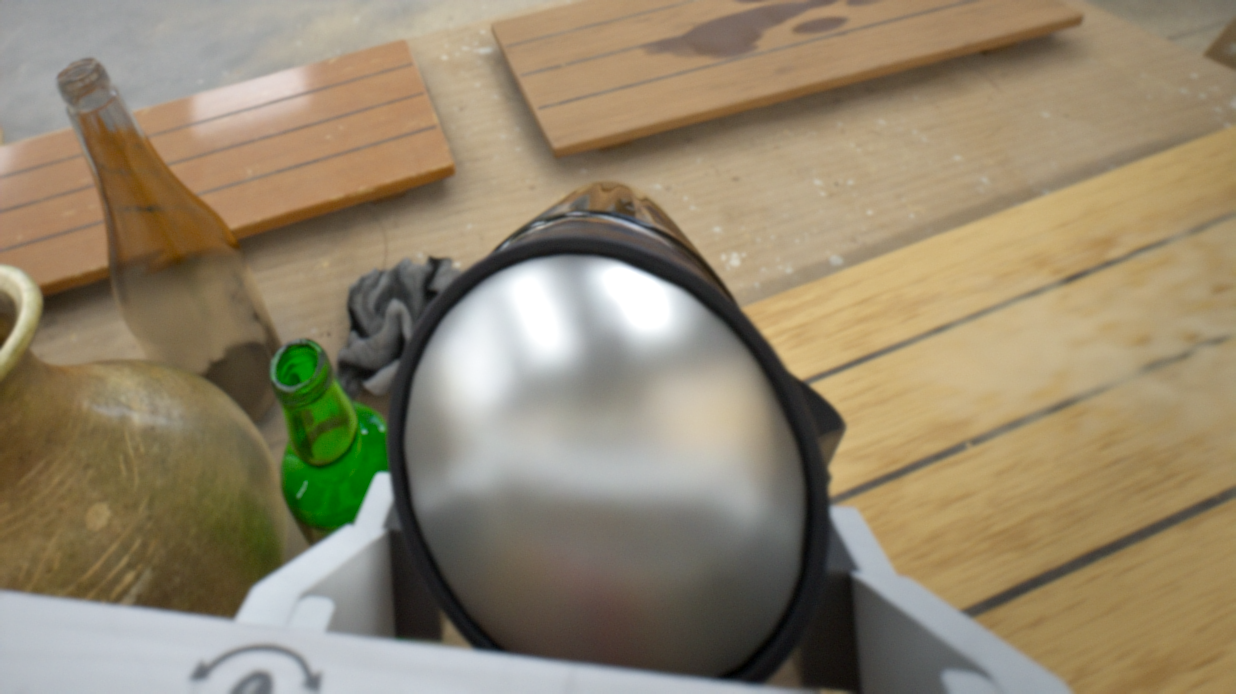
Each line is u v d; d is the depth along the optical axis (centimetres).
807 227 58.7
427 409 11.3
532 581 10.4
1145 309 44.9
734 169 65.4
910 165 62.3
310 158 71.4
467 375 11.2
